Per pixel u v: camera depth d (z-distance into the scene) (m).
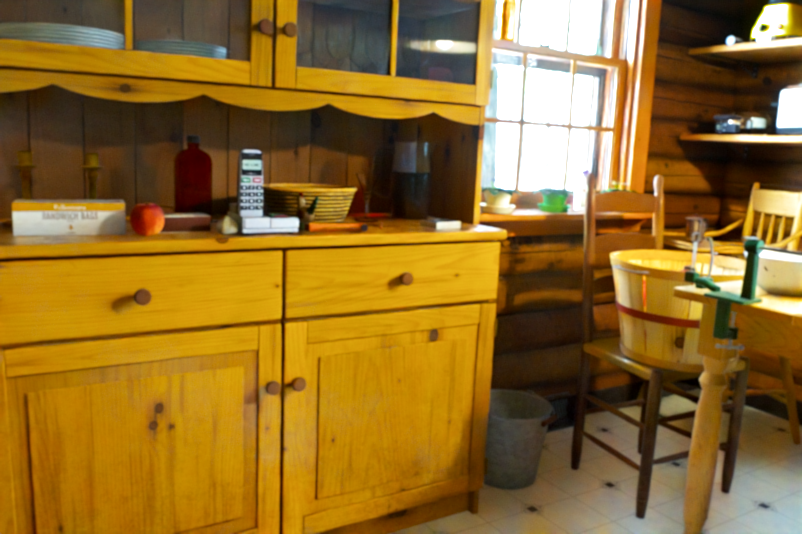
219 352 1.522
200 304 1.482
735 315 1.563
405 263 1.735
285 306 1.588
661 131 2.813
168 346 1.461
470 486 1.978
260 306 1.554
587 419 2.810
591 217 2.236
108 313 1.386
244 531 1.628
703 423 1.676
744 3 2.947
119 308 1.396
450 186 2.043
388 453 1.809
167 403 1.481
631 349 2.103
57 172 1.670
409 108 1.789
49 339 1.337
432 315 1.806
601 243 2.295
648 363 2.041
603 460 2.433
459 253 1.817
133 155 1.755
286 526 1.684
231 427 1.567
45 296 1.320
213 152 1.860
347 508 1.769
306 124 1.984
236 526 1.621
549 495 2.166
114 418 1.427
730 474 2.202
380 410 1.772
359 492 1.788
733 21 2.968
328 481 1.727
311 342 1.636
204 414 1.529
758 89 2.943
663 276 1.929
